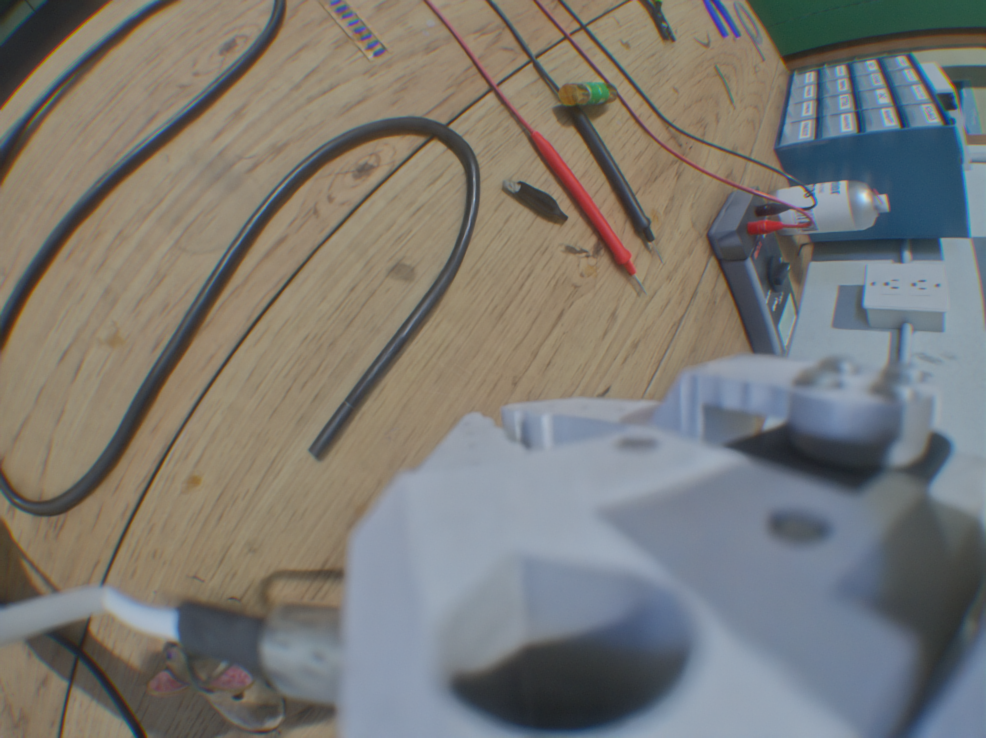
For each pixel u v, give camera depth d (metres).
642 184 0.258
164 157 0.123
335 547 0.175
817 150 0.340
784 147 0.372
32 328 0.097
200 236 0.137
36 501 0.096
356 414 0.178
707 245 0.302
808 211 0.326
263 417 0.157
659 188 0.268
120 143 0.110
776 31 0.867
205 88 0.126
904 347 0.292
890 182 0.288
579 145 0.228
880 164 0.283
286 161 0.151
